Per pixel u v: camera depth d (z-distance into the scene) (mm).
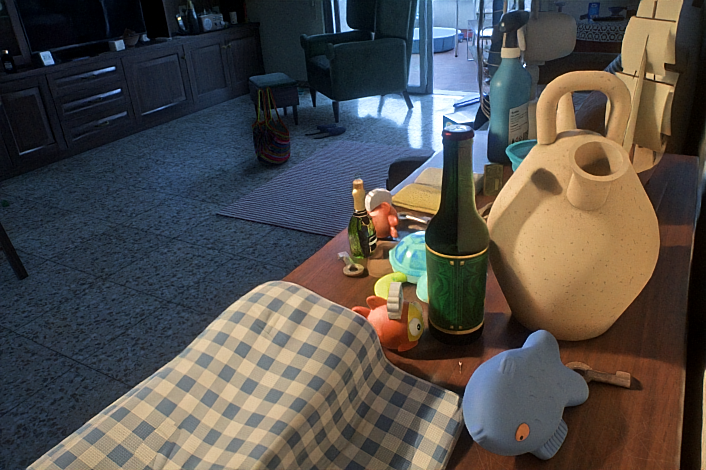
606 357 547
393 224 766
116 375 1816
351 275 704
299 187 3171
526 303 553
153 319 2090
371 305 568
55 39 3871
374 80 4258
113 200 3180
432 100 4798
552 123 522
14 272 2409
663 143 869
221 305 2147
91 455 412
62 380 1810
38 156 3706
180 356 487
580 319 537
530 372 456
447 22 8281
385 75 4277
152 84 4406
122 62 4138
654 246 517
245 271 2369
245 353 467
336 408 451
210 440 421
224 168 3555
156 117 4492
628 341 567
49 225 2921
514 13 951
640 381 515
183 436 428
